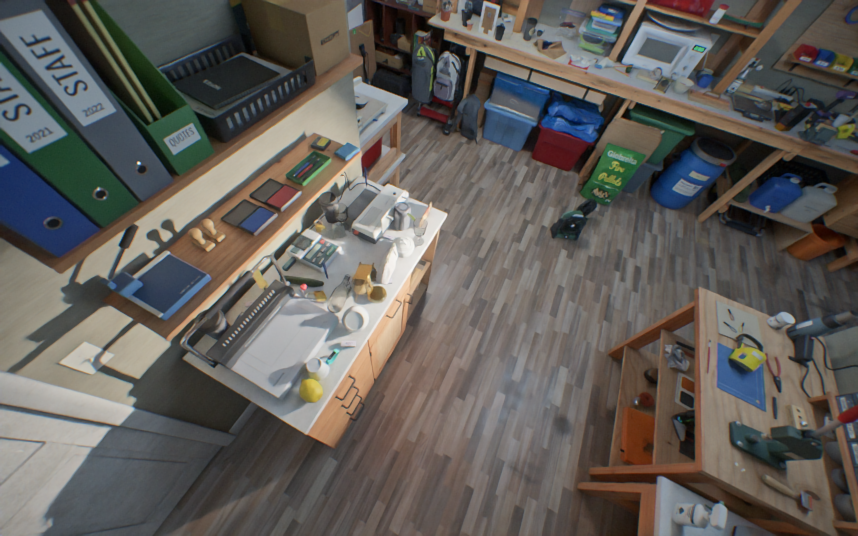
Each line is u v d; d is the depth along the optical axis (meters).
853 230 2.745
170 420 1.313
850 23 2.361
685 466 1.314
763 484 1.182
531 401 2.144
